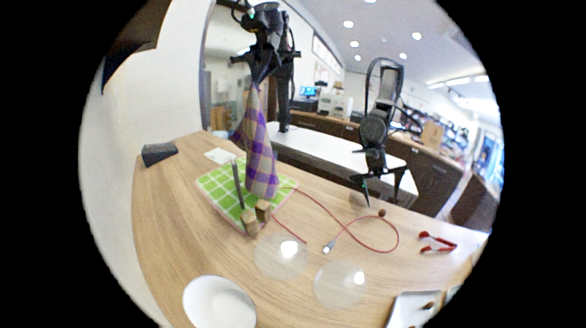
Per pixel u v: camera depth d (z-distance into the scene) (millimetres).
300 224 251
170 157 429
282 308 97
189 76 570
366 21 1016
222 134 1935
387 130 278
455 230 120
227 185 331
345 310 85
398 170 250
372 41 1619
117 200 90
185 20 278
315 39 1640
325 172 1536
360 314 70
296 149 548
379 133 234
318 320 75
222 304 82
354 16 999
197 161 429
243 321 64
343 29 1535
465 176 1044
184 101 620
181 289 74
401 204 349
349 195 337
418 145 841
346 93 4593
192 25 351
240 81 3966
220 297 92
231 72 3734
